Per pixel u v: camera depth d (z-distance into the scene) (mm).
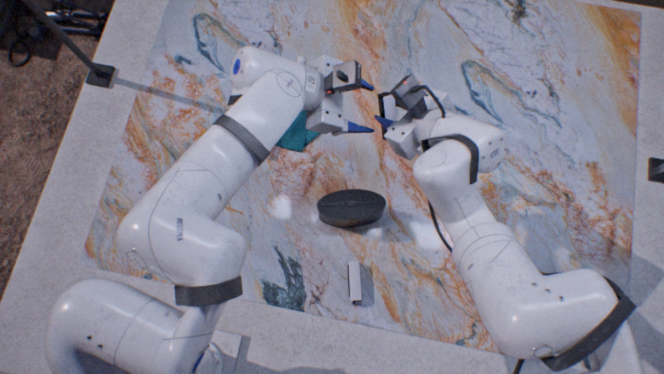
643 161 1209
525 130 1230
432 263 1141
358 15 1324
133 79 1280
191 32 1314
